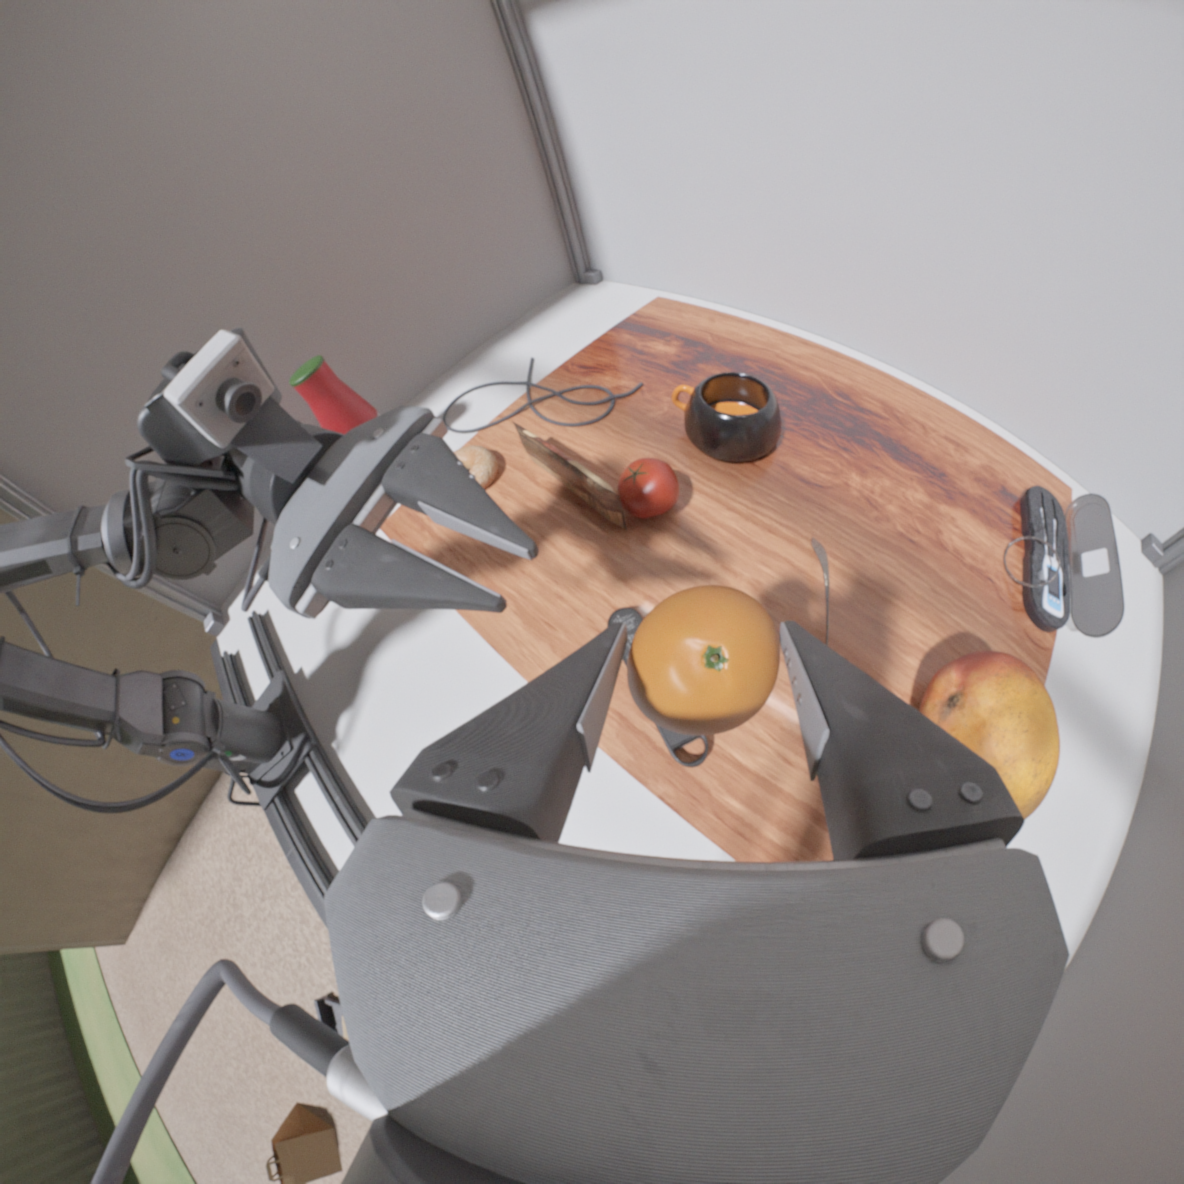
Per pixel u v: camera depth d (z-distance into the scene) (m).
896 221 0.283
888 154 0.215
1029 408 0.321
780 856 0.264
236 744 0.310
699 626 0.105
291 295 0.379
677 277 0.593
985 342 0.315
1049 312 0.214
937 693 0.233
